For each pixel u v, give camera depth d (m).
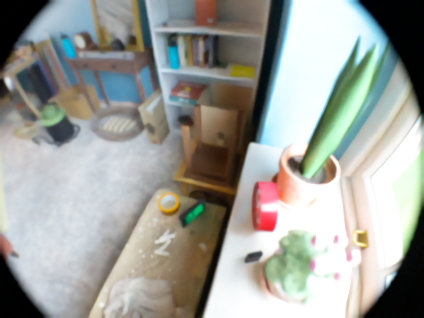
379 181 0.569
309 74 0.497
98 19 1.557
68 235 1.361
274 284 0.331
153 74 1.854
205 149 1.305
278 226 0.522
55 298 1.069
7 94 2.650
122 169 1.771
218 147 1.256
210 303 0.408
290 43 0.457
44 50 1.891
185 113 2.157
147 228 0.934
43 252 1.268
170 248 0.870
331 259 0.266
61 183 1.678
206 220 0.955
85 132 2.140
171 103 1.759
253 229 0.519
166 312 0.688
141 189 1.624
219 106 1.452
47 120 1.837
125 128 2.049
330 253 0.272
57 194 1.601
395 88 0.392
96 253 1.280
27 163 1.853
